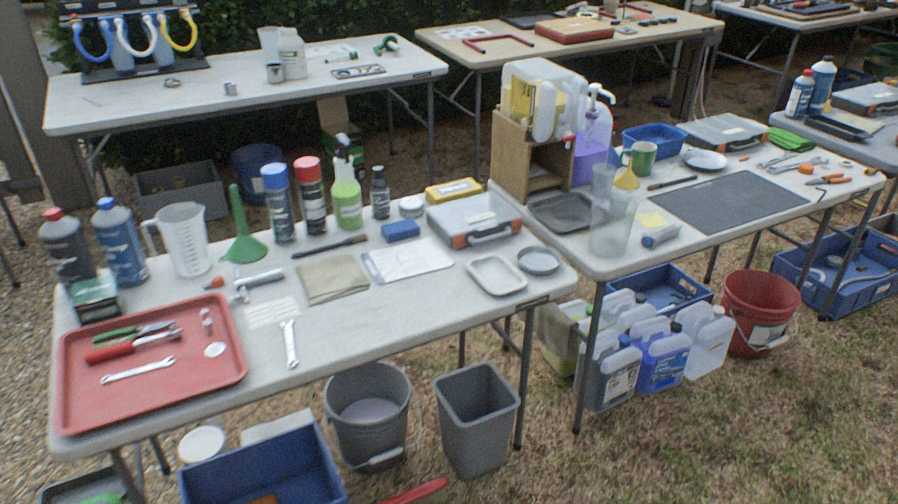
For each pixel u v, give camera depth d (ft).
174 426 3.985
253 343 4.493
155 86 9.252
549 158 6.495
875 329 8.282
